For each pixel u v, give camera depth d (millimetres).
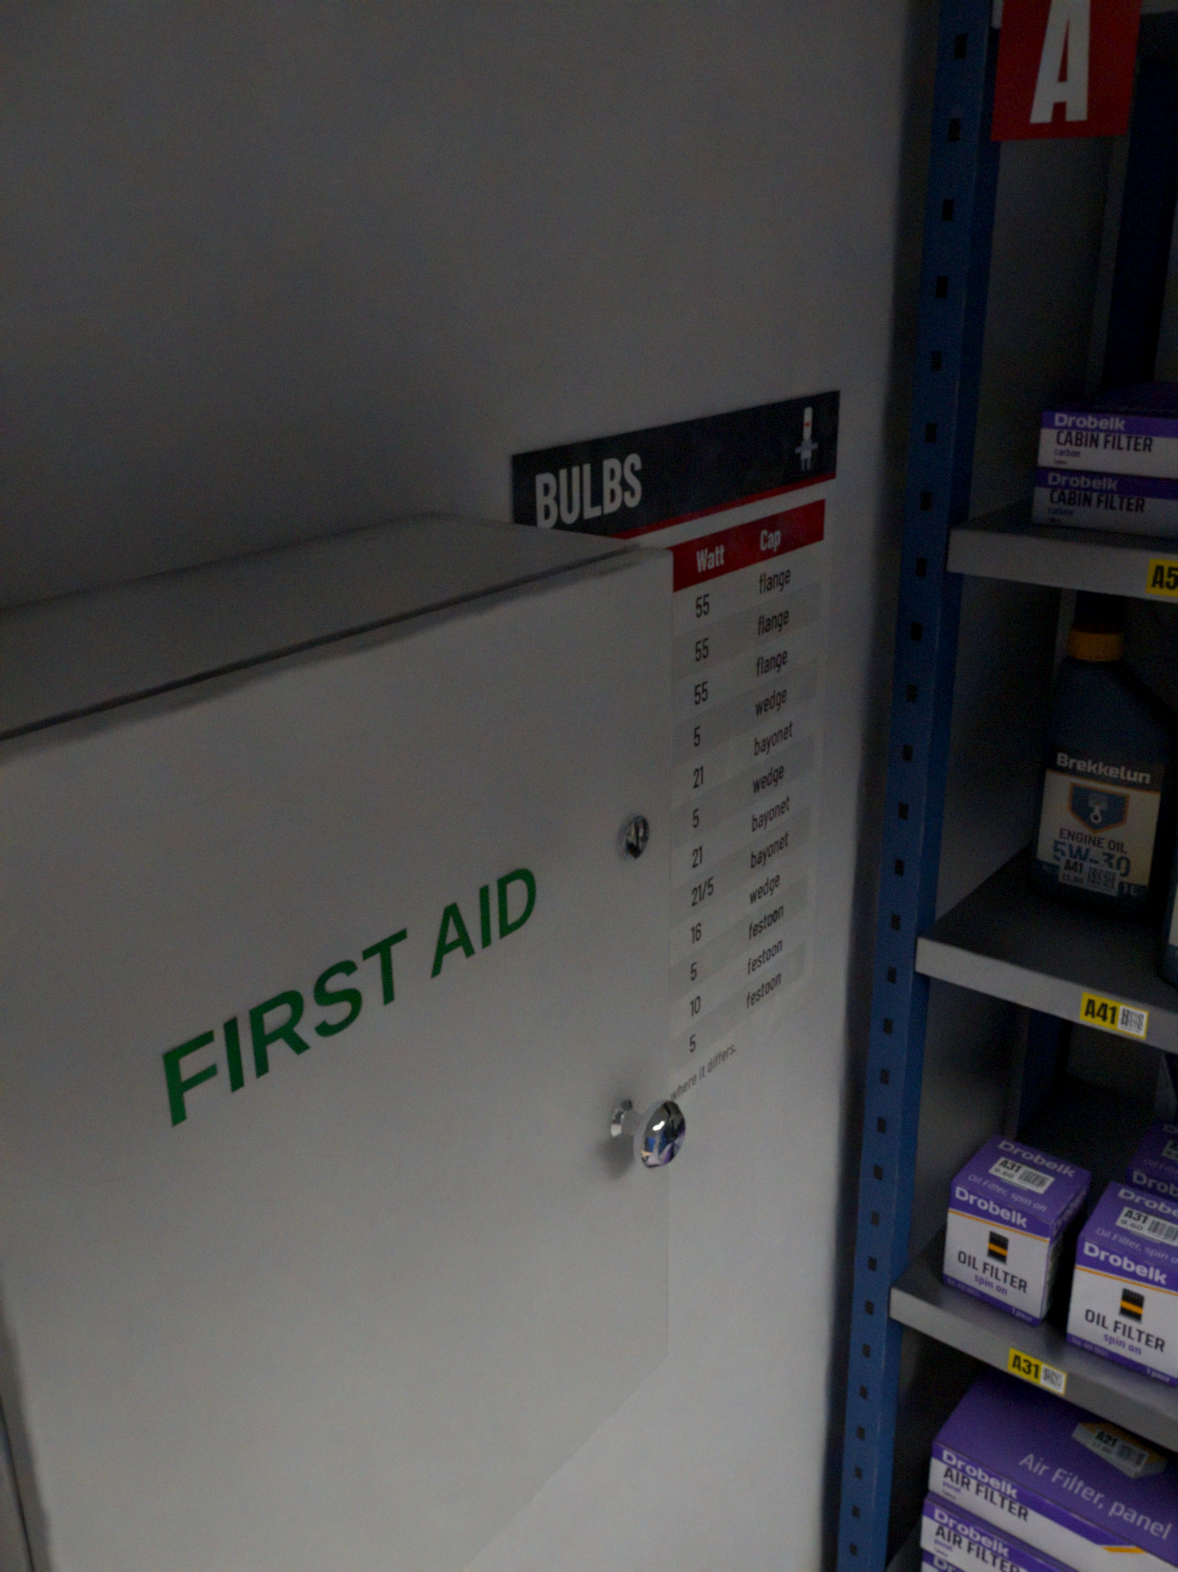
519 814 599
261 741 478
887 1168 1294
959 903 1257
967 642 1329
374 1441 611
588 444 820
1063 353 1362
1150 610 1440
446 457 734
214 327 608
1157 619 1440
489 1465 688
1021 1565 1380
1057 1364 1246
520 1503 719
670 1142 695
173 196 580
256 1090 511
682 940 1025
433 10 666
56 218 543
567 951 648
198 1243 505
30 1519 485
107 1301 478
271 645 506
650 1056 728
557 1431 733
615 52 771
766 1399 1329
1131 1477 1376
